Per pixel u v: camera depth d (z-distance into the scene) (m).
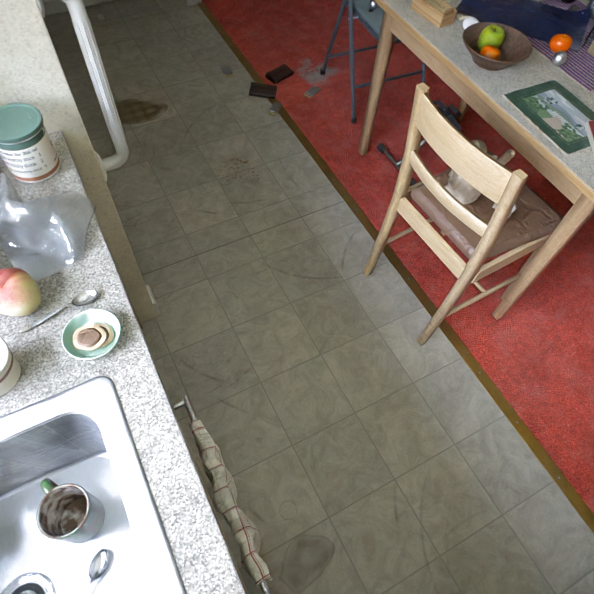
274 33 2.910
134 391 0.774
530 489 1.581
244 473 1.559
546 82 1.515
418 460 1.611
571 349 1.868
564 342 1.883
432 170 2.354
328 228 2.122
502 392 1.758
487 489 1.574
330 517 1.504
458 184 1.524
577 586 1.440
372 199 2.231
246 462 1.578
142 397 0.769
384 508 1.526
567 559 1.477
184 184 2.215
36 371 0.783
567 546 1.497
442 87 2.714
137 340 0.821
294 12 3.046
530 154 1.478
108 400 0.761
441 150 1.283
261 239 2.070
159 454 0.724
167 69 2.663
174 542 0.664
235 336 1.818
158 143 2.349
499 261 1.521
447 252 1.540
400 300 1.944
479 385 1.766
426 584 1.422
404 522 1.508
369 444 1.631
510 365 1.818
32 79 0.974
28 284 0.800
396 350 1.824
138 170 2.246
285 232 2.097
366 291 1.958
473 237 1.516
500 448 1.648
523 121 1.413
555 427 1.699
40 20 0.900
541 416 1.718
